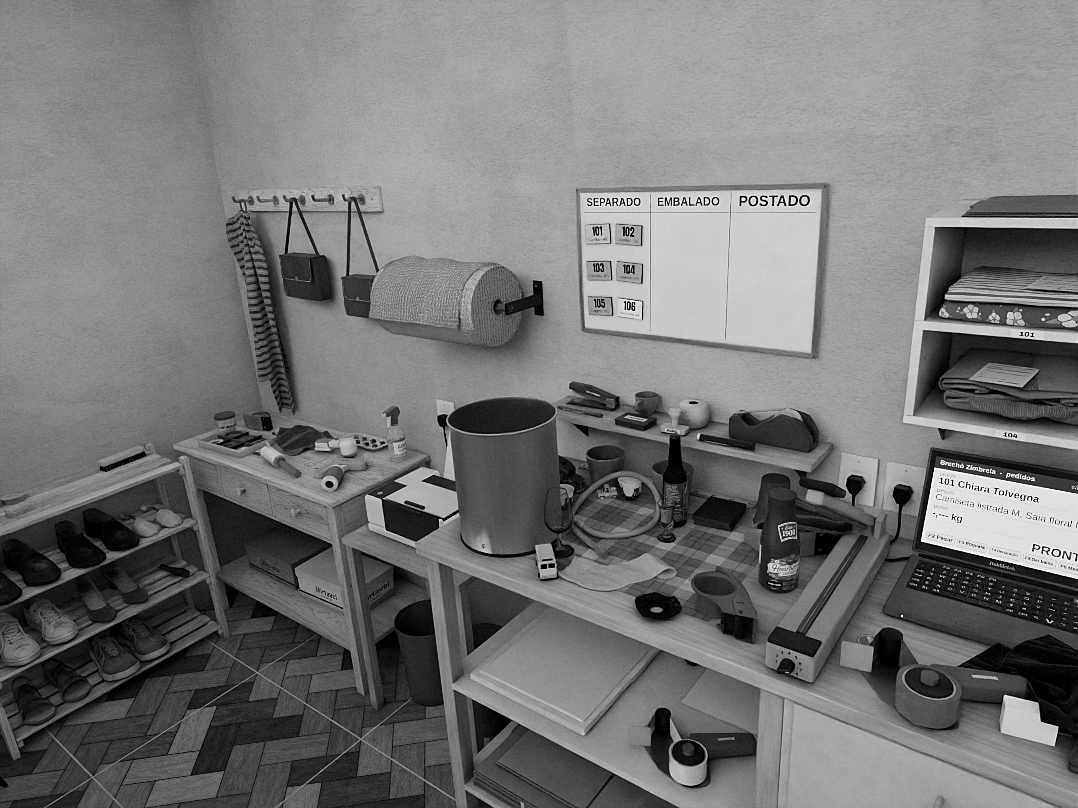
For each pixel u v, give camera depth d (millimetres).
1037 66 1307
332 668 2753
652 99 1756
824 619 1342
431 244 2342
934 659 1310
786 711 1317
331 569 2842
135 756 2400
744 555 1667
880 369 1623
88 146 2569
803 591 1429
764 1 1544
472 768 2067
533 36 1899
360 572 2362
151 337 2843
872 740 1211
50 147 2480
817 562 1624
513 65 1961
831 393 1705
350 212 2451
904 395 1609
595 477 2012
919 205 1483
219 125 2839
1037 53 1302
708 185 1736
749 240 1703
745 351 1803
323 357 2879
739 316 1773
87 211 2599
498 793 1986
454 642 1915
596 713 1782
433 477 2402
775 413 1804
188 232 2891
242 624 3050
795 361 1735
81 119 2539
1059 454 1464
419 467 2635
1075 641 1301
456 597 2061
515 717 1813
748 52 1594
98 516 2760
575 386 2074
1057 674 1216
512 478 1658
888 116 1470
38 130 2446
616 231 1902
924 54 1403
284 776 2284
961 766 1126
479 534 1727
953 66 1381
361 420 2850
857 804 1266
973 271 1361
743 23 1582
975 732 1150
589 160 1908
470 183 2171
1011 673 1212
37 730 2456
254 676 2737
